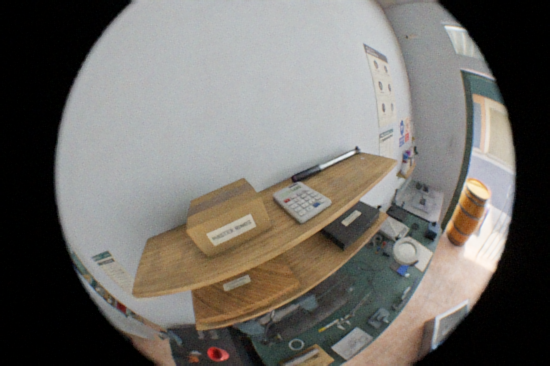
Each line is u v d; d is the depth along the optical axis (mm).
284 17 328
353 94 593
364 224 532
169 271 202
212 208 269
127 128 221
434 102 872
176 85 272
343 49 494
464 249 606
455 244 804
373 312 453
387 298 495
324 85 502
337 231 546
